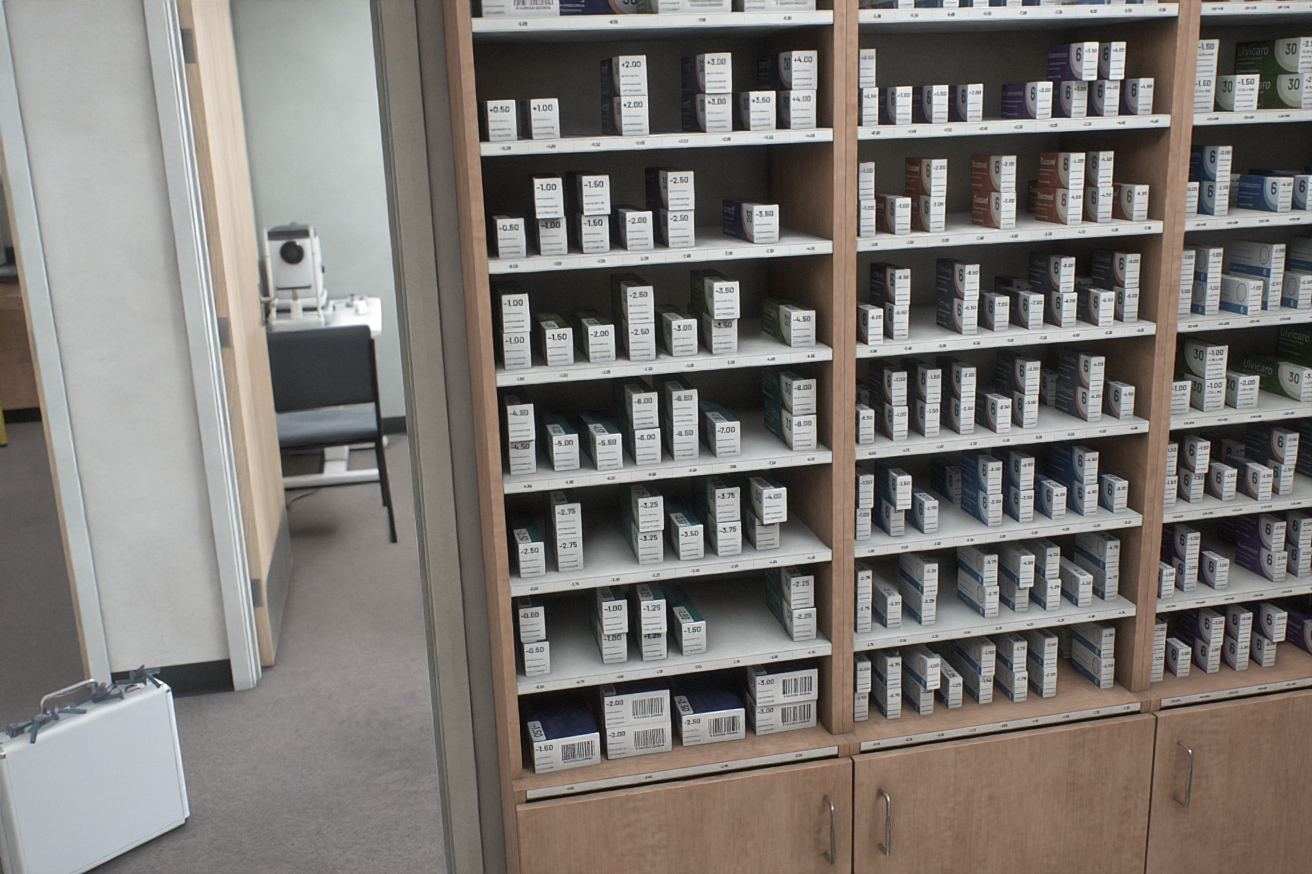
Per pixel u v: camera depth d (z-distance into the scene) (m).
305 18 5.975
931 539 1.971
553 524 1.897
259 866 2.819
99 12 3.184
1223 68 2.229
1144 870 2.168
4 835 2.683
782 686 2.007
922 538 1.974
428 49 1.942
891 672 2.046
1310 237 2.083
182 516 3.542
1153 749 2.109
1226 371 2.090
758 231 1.810
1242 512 2.084
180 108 3.280
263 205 6.142
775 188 2.059
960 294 1.917
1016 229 1.878
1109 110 1.886
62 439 3.408
